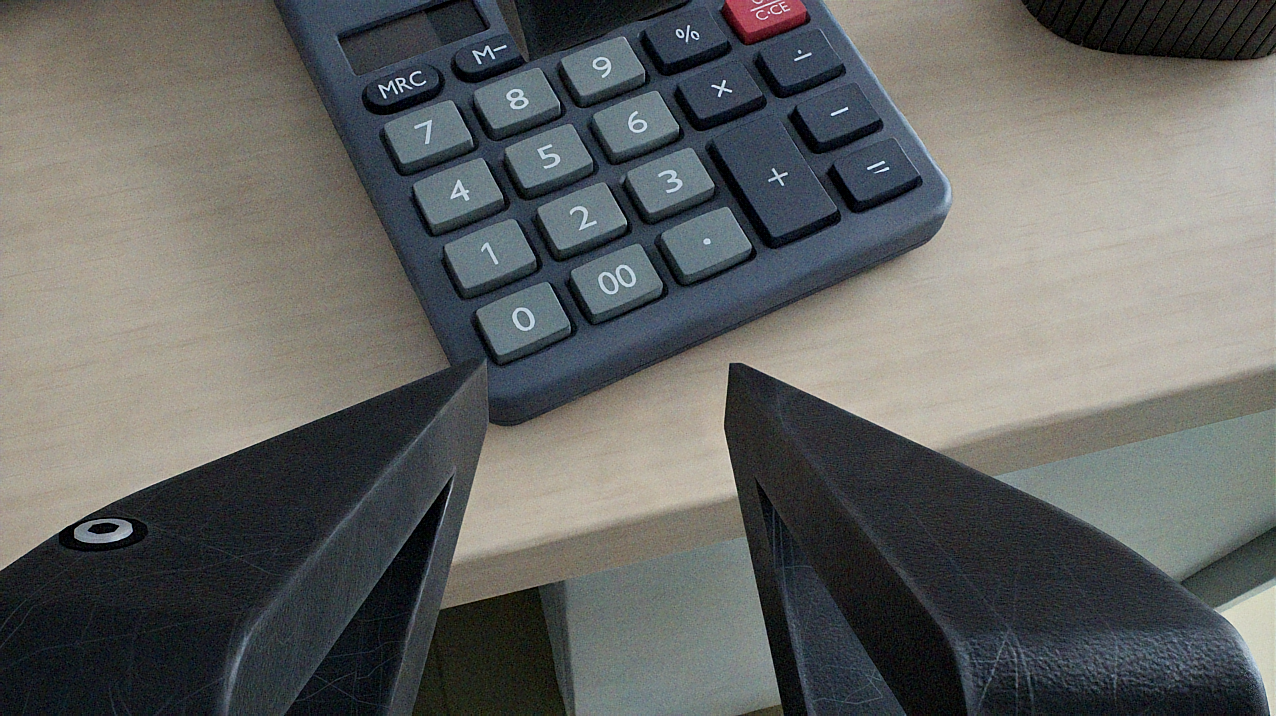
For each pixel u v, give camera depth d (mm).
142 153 242
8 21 257
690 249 216
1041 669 72
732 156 225
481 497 211
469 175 220
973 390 223
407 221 218
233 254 232
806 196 222
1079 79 258
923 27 264
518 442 216
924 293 233
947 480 102
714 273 218
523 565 217
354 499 95
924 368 225
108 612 73
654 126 227
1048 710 71
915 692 80
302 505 93
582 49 236
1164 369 227
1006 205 243
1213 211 244
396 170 223
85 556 81
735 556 425
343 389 220
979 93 256
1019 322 230
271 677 77
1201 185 246
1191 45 258
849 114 230
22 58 253
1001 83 257
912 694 81
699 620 508
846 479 102
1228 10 248
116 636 72
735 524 229
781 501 118
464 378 133
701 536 230
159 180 239
